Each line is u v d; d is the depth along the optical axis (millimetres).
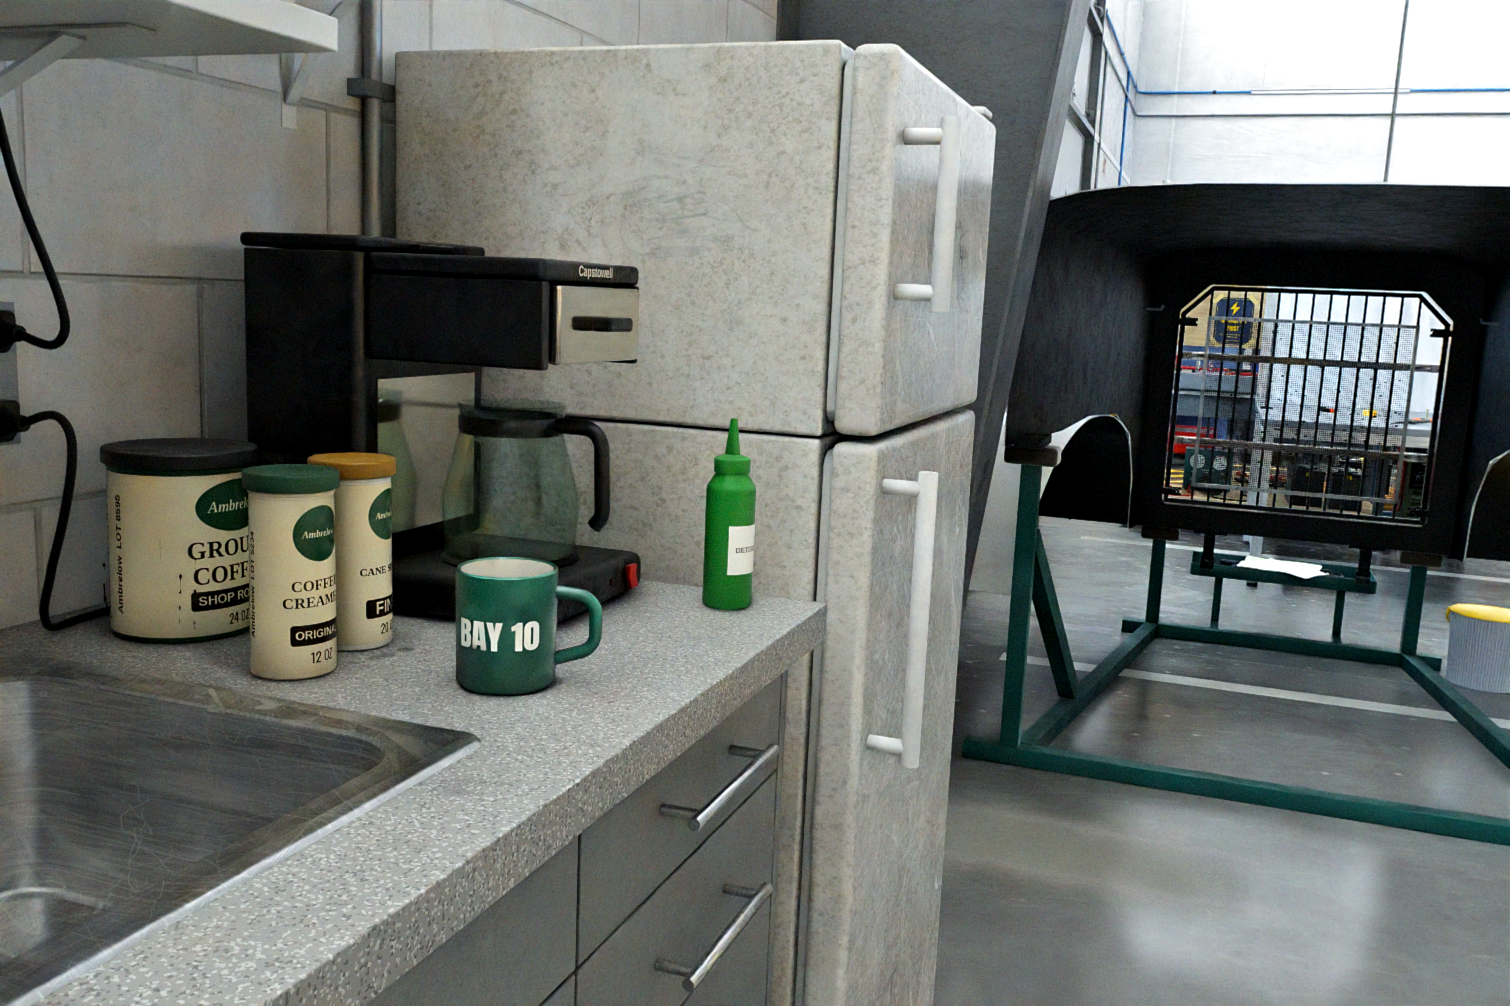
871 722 1487
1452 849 3051
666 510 1480
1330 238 4091
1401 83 10357
